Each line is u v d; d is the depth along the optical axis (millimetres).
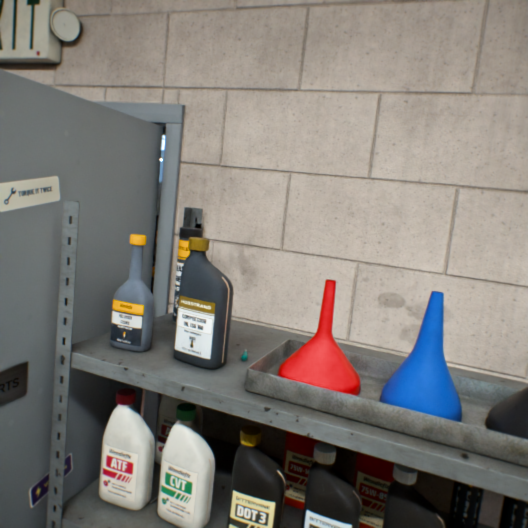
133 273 915
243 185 1234
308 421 717
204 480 915
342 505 810
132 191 1210
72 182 998
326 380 790
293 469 1028
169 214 1310
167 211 1312
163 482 944
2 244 851
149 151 1258
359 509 817
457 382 869
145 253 1310
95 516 942
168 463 935
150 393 1382
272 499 846
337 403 731
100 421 1218
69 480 1131
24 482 988
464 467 638
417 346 773
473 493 890
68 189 990
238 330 1152
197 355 873
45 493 1055
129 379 838
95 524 920
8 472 942
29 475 999
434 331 758
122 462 963
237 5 1202
